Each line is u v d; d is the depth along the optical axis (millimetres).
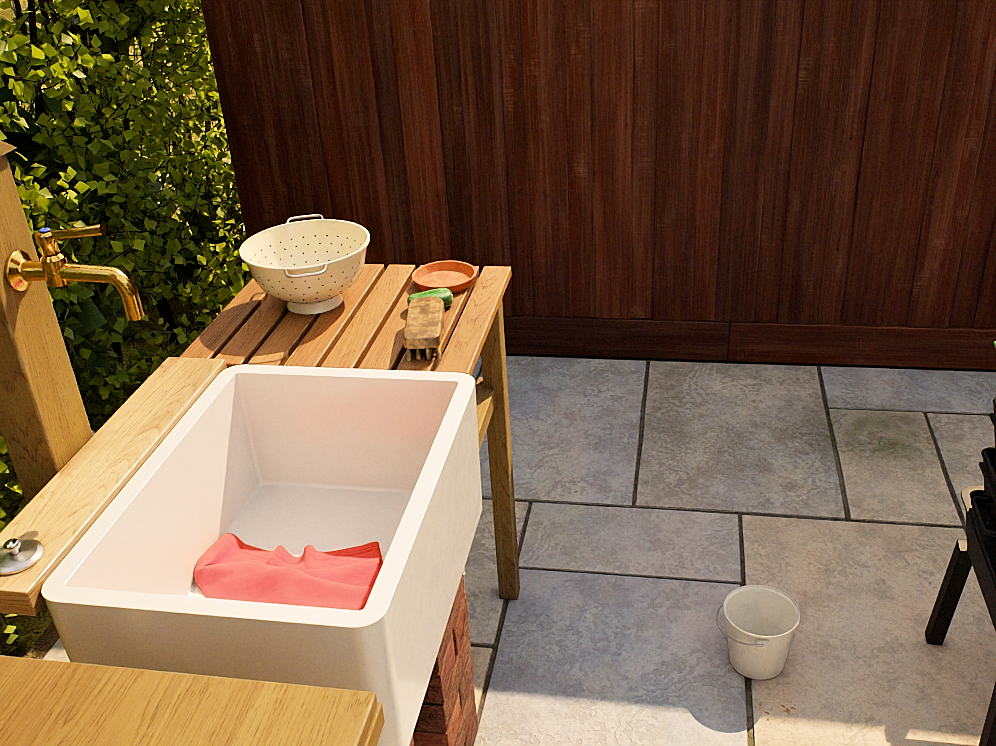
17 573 1258
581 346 3452
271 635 1185
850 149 2972
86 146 2805
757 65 2895
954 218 3012
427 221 3322
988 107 2847
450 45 3028
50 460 1449
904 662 2181
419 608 1333
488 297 1921
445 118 3145
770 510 2672
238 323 1886
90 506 1375
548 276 3346
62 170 2699
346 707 1002
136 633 1227
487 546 2608
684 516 2669
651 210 3175
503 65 3028
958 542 2060
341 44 3080
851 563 2469
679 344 3381
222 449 1669
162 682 1046
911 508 2643
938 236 3047
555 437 3040
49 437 1434
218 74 3195
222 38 3134
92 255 2712
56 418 1449
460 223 3315
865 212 3050
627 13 2884
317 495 1774
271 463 1794
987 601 1878
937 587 2378
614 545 2582
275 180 3355
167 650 1233
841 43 2824
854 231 3085
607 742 2042
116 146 2989
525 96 3056
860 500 2686
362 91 3142
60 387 1455
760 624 2238
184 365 1721
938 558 2467
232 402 1701
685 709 2105
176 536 1525
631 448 2964
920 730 2022
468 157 3187
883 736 2014
